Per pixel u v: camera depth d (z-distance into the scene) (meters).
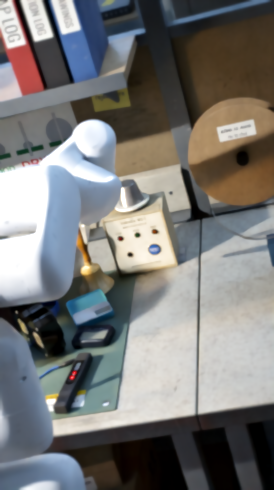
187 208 2.007
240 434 1.437
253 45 1.823
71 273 0.990
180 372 1.462
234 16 1.782
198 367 1.475
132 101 1.915
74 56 1.581
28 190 1.020
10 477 1.023
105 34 1.796
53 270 0.951
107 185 1.237
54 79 1.608
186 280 1.729
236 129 1.494
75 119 1.948
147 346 1.559
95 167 1.297
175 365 1.484
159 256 1.781
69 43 1.568
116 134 1.961
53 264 0.952
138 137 1.961
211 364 1.457
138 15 3.816
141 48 1.848
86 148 1.312
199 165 1.538
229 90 1.881
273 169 1.530
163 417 1.369
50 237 0.964
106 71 1.622
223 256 1.774
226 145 1.513
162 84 1.865
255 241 1.792
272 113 1.473
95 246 1.982
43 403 1.000
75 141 1.318
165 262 1.788
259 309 1.564
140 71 1.876
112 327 1.617
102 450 1.977
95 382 1.501
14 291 0.963
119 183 1.292
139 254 1.783
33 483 1.010
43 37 1.566
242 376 1.405
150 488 2.095
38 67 1.611
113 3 4.014
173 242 1.786
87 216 1.222
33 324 1.564
